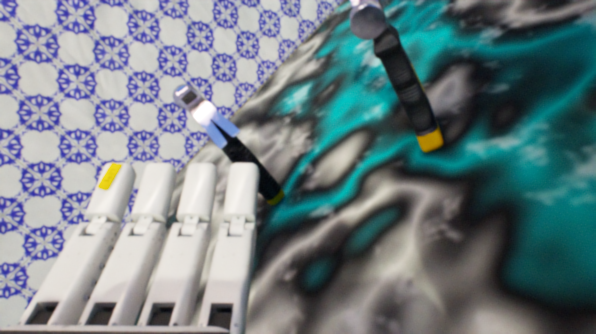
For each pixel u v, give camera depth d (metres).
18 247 0.505
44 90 0.500
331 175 0.401
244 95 0.682
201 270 0.152
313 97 0.555
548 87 0.322
